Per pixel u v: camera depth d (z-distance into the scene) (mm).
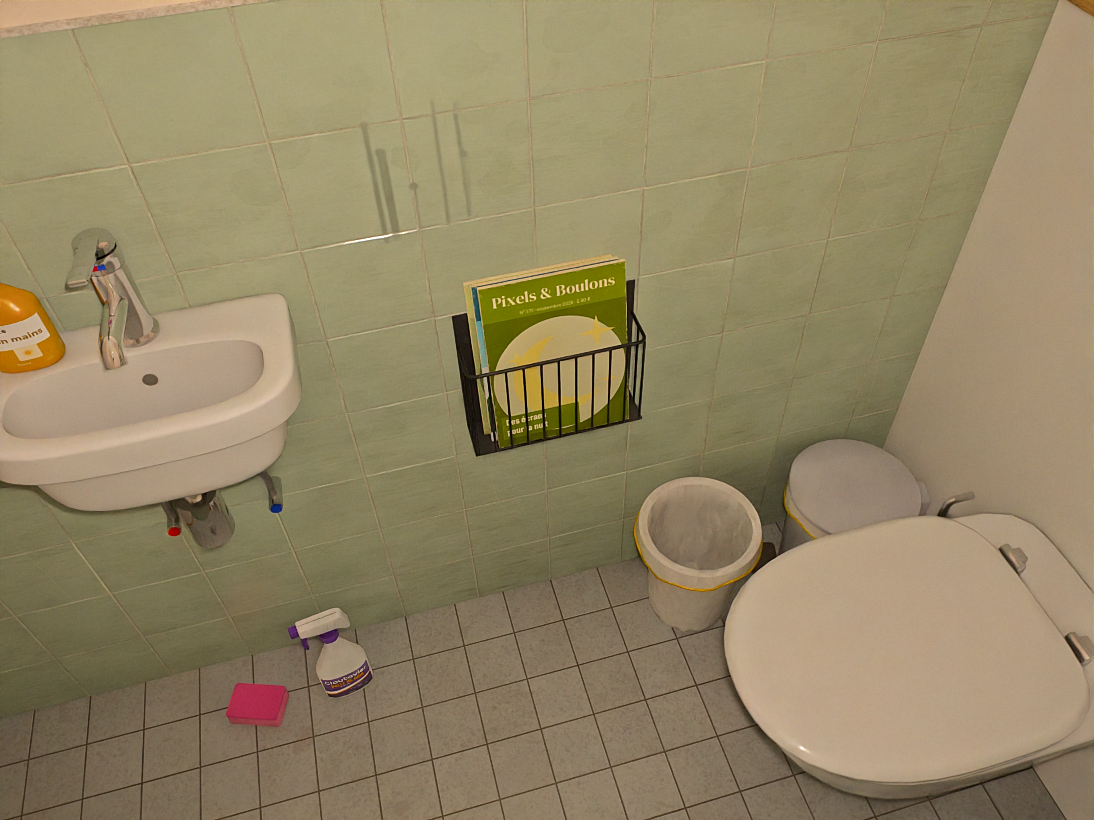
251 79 932
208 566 1485
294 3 889
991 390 1419
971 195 1339
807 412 1629
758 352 1469
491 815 1500
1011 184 1278
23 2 830
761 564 1758
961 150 1269
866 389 1626
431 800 1519
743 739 1575
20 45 850
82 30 855
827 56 1098
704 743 1572
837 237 1329
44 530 1322
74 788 1551
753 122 1139
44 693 1619
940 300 1499
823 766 1098
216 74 918
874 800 1499
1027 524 1376
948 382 1525
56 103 896
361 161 1032
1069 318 1226
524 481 1549
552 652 1699
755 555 1540
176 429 969
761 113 1132
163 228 1025
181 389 1109
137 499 1056
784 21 1048
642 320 1342
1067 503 1308
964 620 1213
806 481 1600
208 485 1072
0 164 924
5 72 863
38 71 870
